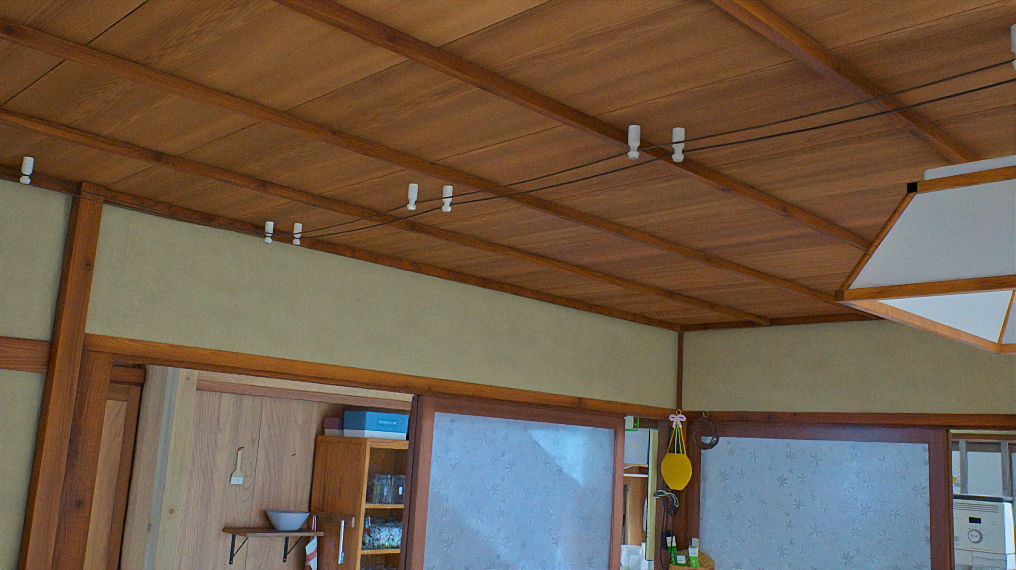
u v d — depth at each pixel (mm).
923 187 1176
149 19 1451
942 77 1485
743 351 4038
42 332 2373
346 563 4246
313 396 4124
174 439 3619
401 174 2191
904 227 1167
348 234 2850
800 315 3815
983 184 1130
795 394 3829
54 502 2301
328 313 2977
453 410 3334
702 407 4139
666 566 4128
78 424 2409
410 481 3223
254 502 4357
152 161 2119
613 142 1804
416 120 1825
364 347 3063
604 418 3908
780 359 3905
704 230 2538
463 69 1524
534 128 1829
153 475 3751
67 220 2440
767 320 3929
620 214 2427
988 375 3308
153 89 1746
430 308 3274
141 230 2576
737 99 1624
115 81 1718
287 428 4512
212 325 2697
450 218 2577
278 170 2220
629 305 3828
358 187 2324
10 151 2199
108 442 3852
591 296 3671
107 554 3805
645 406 4066
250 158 2139
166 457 3605
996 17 1284
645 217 2441
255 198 2491
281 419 4494
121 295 2521
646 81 1571
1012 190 1098
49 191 2415
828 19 1318
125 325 2522
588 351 3843
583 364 3814
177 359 2609
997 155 1821
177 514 3601
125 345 2511
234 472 4290
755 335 4009
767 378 3933
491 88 1574
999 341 1530
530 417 3603
